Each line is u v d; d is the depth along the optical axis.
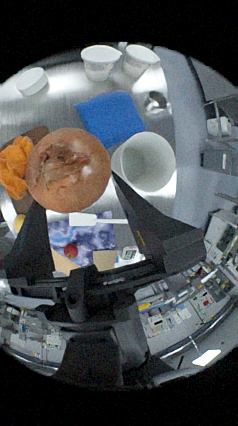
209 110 0.815
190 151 1.170
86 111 0.182
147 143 0.163
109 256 0.450
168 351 1.350
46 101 0.148
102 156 0.062
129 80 0.159
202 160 1.273
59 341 1.452
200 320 2.006
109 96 0.167
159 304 1.562
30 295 0.053
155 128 0.266
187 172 1.319
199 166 1.313
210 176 1.454
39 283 0.055
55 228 0.347
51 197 0.059
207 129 1.012
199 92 0.627
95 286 0.053
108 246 0.439
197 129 1.007
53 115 0.183
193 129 1.004
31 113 0.153
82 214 0.337
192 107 0.809
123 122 0.227
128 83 0.167
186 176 1.346
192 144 1.121
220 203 1.896
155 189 0.169
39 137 0.202
